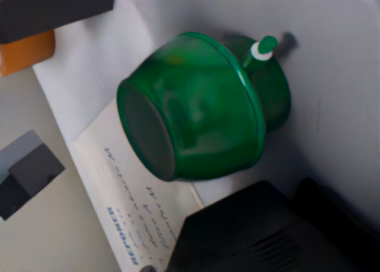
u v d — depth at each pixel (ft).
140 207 1.273
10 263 1.787
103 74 1.163
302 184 0.619
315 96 0.565
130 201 1.331
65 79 1.471
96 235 1.836
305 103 0.584
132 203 1.321
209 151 0.567
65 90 1.519
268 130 0.623
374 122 0.504
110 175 1.407
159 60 0.602
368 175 0.539
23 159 0.424
